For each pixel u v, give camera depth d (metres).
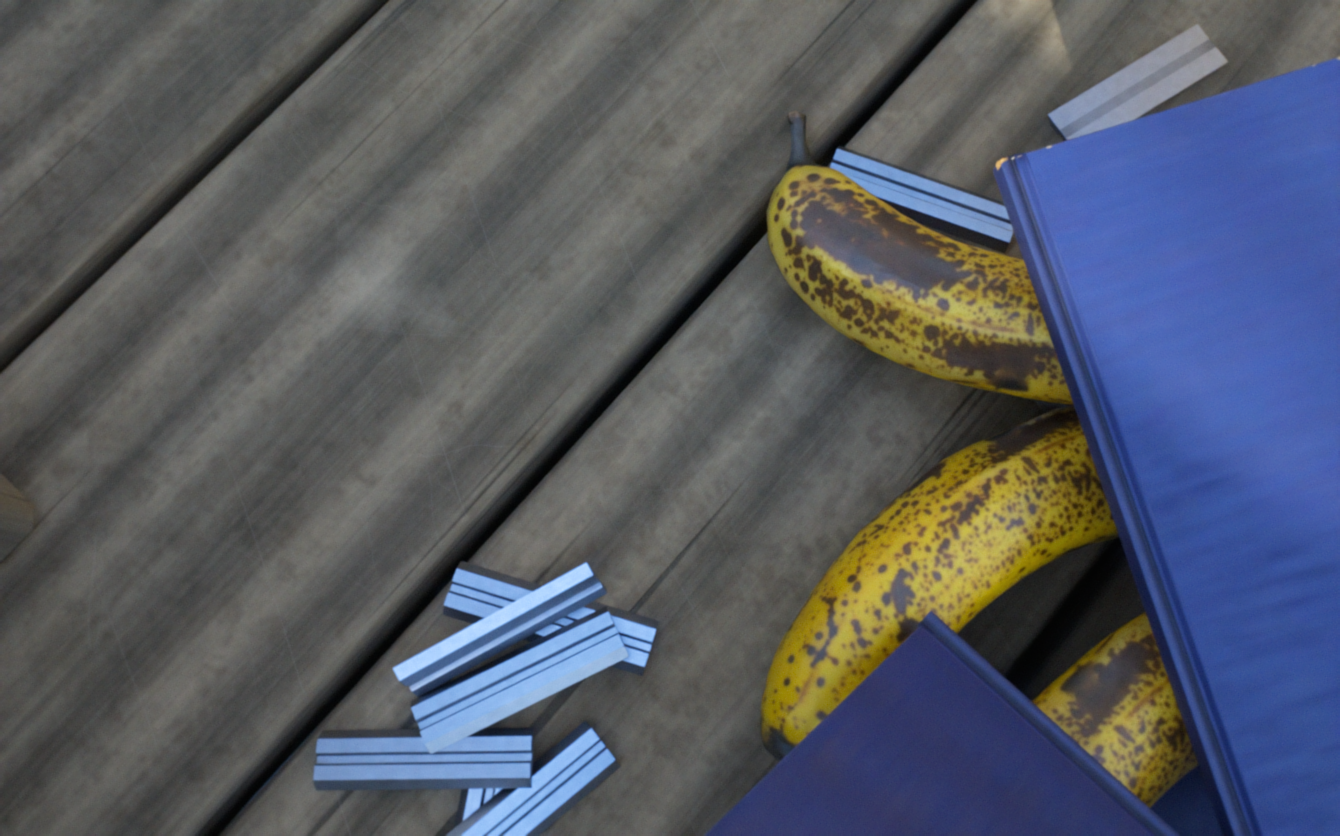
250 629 0.365
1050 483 0.336
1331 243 0.318
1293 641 0.305
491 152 0.402
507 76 0.409
